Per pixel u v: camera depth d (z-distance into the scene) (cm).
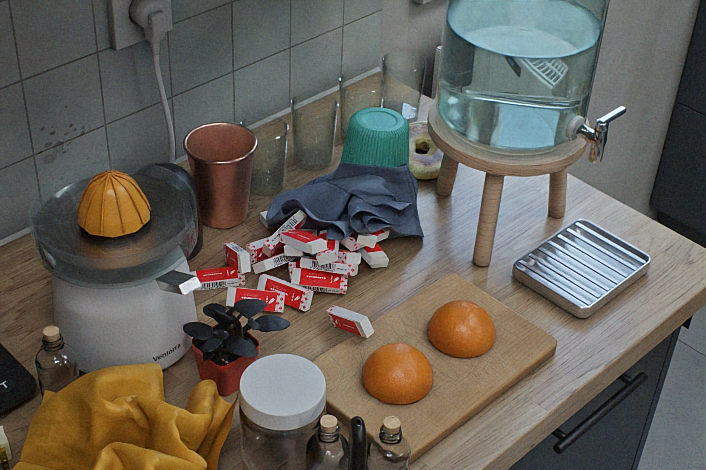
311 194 133.4
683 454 229.0
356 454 102.5
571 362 119.4
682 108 253.2
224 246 129.4
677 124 256.1
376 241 130.1
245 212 135.6
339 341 120.5
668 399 241.3
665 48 237.5
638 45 227.6
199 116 144.9
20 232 132.4
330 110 157.6
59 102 127.4
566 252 131.3
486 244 129.5
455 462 107.8
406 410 110.7
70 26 123.4
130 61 132.1
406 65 173.7
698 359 251.7
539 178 146.5
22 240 131.8
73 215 110.2
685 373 247.9
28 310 122.2
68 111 129.0
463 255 133.1
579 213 140.7
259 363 103.3
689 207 263.5
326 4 152.1
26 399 111.8
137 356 111.8
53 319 121.3
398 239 135.0
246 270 124.6
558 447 120.5
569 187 145.1
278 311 122.6
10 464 105.2
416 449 106.8
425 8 170.1
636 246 135.8
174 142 138.7
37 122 126.5
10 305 122.7
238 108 149.5
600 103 227.8
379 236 130.0
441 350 117.3
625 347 121.6
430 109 130.2
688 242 136.9
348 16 156.6
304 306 123.2
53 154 130.5
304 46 153.0
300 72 155.0
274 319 113.6
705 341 256.5
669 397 241.8
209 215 133.7
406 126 133.6
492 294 127.6
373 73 166.3
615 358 120.2
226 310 123.6
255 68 148.1
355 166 134.0
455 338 116.1
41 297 124.0
